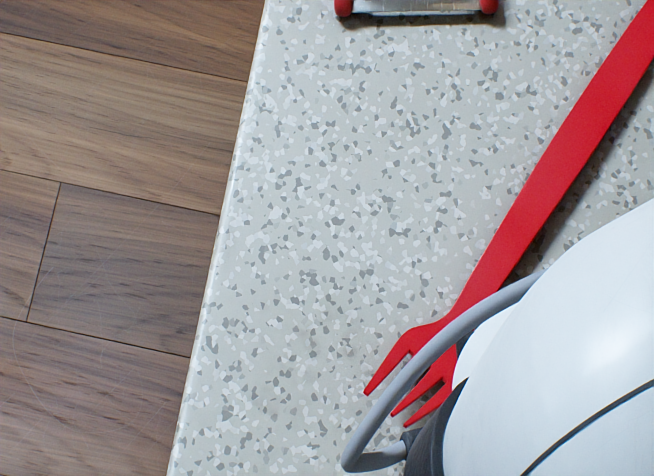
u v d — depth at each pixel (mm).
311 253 651
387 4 686
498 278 639
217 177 1701
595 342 321
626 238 336
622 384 315
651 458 311
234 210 658
